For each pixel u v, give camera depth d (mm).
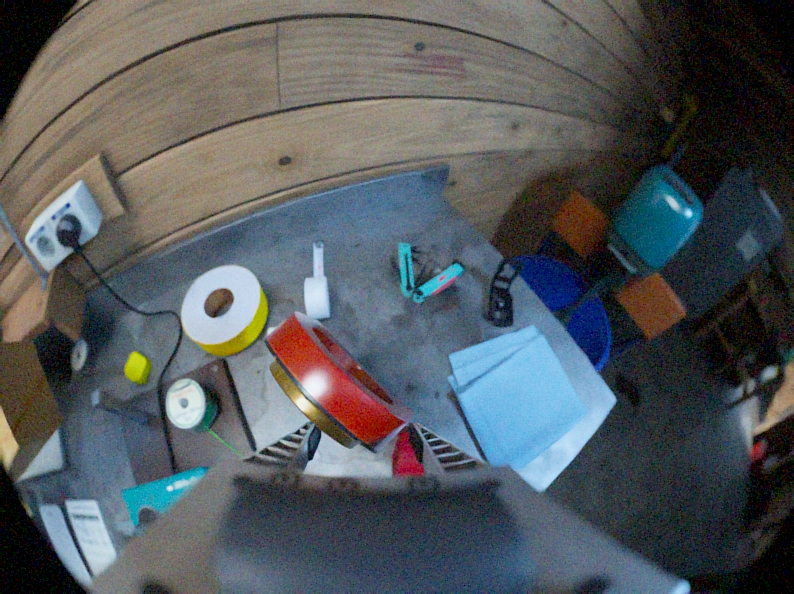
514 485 55
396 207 575
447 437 327
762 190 717
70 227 130
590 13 306
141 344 303
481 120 507
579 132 730
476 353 401
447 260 507
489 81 424
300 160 382
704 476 895
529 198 923
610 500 920
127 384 261
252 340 348
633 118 845
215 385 294
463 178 641
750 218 908
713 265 1420
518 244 1236
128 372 258
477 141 556
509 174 731
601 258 877
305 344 122
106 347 276
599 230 899
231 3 132
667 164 576
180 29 119
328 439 303
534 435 328
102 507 115
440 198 620
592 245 953
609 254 807
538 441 320
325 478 58
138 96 146
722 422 1183
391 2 227
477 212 807
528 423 339
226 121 261
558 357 420
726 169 1091
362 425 117
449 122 474
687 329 1785
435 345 404
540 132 636
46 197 96
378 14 238
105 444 187
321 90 305
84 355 227
